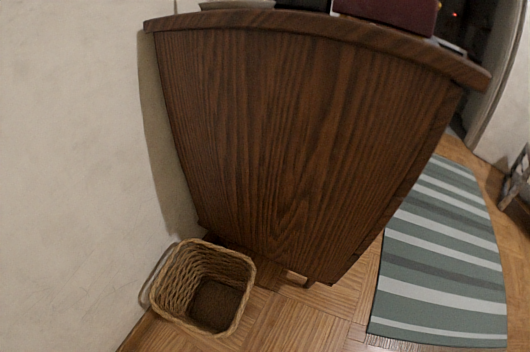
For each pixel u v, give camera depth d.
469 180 1.129
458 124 1.875
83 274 0.295
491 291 0.548
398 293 0.636
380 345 0.506
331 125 0.247
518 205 0.948
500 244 0.731
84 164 0.267
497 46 1.015
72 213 0.261
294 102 0.251
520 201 0.767
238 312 0.399
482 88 0.123
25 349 0.124
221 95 0.293
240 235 0.544
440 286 0.629
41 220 0.203
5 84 0.105
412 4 0.147
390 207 0.279
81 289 0.290
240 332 0.558
